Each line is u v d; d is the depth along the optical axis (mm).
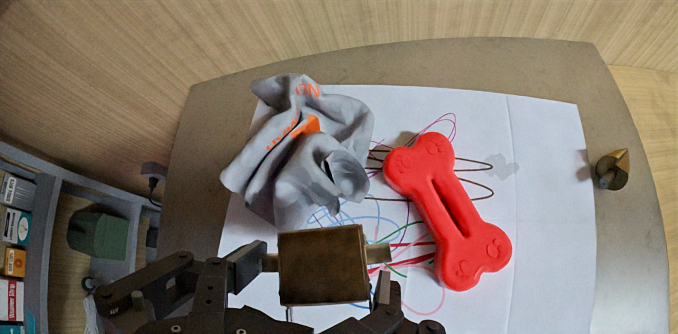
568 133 221
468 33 292
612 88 220
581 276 171
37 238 482
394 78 292
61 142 534
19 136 450
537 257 192
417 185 218
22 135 449
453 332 188
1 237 395
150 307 77
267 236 258
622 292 148
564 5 212
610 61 276
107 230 765
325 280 128
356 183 239
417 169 223
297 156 201
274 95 269
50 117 398
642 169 179
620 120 205
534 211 207
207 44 305
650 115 230
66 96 343
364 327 81
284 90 255
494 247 184
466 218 199
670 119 214
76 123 447
